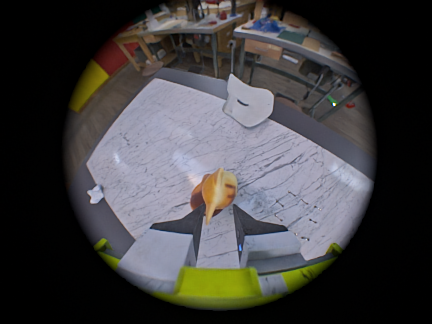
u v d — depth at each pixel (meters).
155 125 0.286
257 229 0.066
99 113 1.686
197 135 0.261
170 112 0.296
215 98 0.297
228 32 1.275
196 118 0.279
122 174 0.246
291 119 0.254
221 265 0.165
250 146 0.239
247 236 0.058
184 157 0.245
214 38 0.770
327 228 0.163
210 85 0.320
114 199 0.225
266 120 0.258
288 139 0.236
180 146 0.256
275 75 1.496
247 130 0.253
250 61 1.470
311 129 0.240
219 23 0.683
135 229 0.198
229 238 0.182
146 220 0.204
